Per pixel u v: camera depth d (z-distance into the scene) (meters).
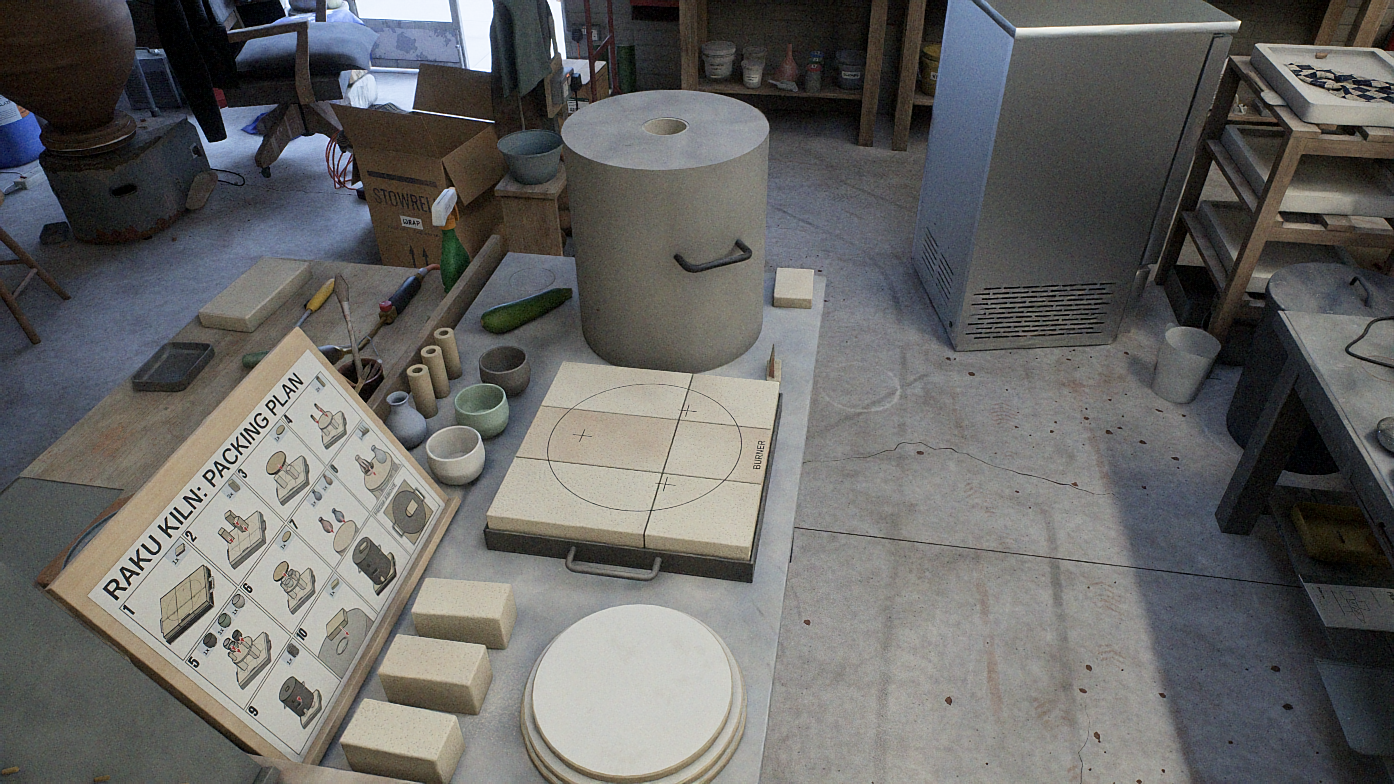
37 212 3.947
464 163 3.158
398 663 1.079
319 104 4.327
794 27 4.547
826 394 2.882
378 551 1.216
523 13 2.937
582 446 1.379
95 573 0.897
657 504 1.280
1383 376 1.901
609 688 1.071
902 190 4.027
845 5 4.444
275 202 3.999
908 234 3.707
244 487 1.068
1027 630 2.160
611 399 1.469
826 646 2.131
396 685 1.080
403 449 1.311
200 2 3.692
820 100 4.746
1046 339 3.042
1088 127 2.593
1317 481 2.548
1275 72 2.654
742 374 1.628
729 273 1.538
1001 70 2.523
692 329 1.570
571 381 1.508
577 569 1.237
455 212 1.888
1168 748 1.919
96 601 0.890
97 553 0.904
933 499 2.509
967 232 2.860
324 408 1.206
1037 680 2.052
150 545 0.952
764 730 1.076
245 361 1.734
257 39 4.022
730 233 1.493
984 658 2.100
